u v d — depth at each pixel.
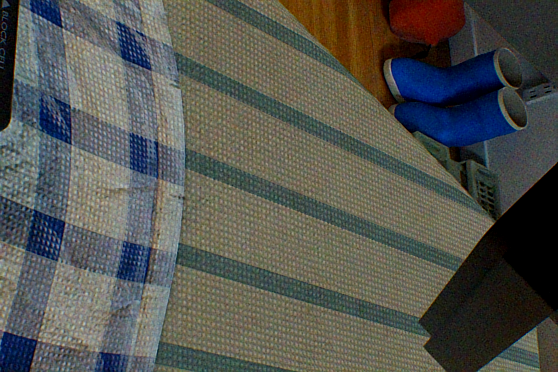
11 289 0.265
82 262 0.284
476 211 0.453
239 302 0.328
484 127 2.147
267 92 0.363
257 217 0.344
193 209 0.323
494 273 0.079
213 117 0.339
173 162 0.318
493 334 0.089
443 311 0.101
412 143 0.426
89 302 0.282
